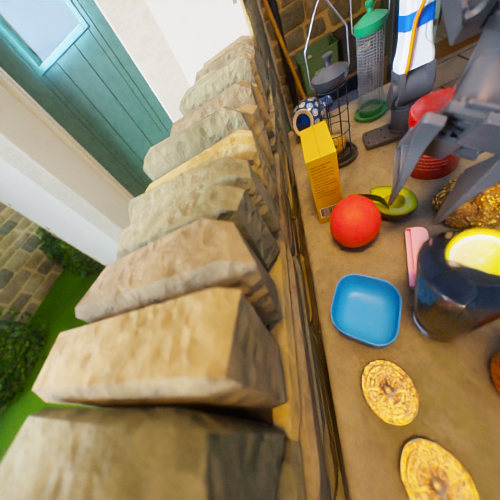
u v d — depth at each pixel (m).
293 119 0.692
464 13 0.228
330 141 0.396
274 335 0.281
